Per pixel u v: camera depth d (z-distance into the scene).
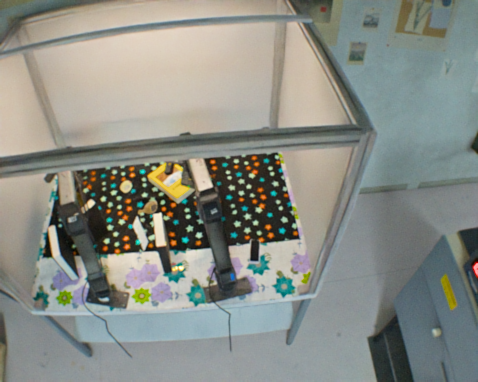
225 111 2.030
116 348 2.069
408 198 2.803
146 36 1.634
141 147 0.833
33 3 1.466
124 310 1.475
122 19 1.547
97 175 1.957
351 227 2.639
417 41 1.842
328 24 1.754
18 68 1.501
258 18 1.224
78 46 1.610
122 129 2.035
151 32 1.622
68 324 2.150
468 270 1.080
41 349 2.020
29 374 1.898
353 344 2.082
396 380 1.741
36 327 2.115
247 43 1.729
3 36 1.306
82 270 1.590
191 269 1.607
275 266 1.615
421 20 1.737
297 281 1.567
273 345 2.101
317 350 2.071
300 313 1.704
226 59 1.785
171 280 1.572
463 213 2.695
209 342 2.116
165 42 1.673
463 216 2.676
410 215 2.697
